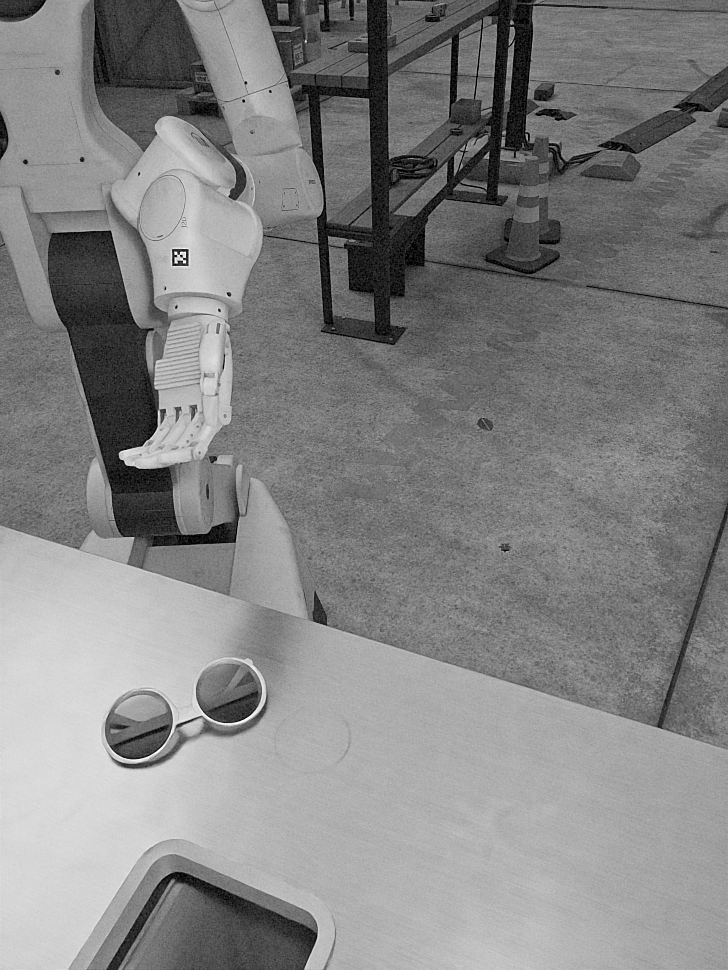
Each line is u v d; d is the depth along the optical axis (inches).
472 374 116.02
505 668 74.92
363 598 82.31
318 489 96.35
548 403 109.59
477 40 305.66
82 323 47.48
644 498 93.47
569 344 122.09
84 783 25.94
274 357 121.36
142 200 28.39
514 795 25.23
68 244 45.77
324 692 28.47
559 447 101.67
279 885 23.01
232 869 23.40
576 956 21.56
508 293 136.22
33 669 29.61
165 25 247.17
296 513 93.02
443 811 24.87
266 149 41.07
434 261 147.31
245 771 26.12
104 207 43.25
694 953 21.55
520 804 24.99
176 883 34.47
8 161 41.29
